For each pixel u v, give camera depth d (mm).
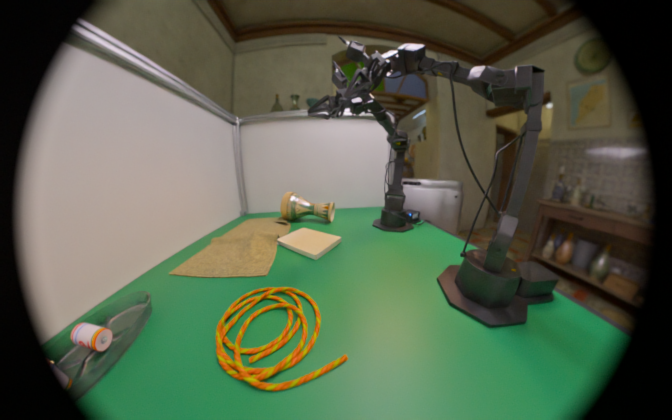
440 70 229
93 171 172
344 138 1022
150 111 311
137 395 66
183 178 510
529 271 209
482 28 1026
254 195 1065
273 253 486
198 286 303
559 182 874
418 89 1929
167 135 404
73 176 125
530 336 128
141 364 103
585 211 558
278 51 1443
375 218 864
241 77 1494
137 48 364
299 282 351
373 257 454
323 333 218
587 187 660
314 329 225
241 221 885
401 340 193
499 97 170
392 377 142
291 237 579
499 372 105
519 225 2159
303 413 105
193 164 566
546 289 172
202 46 862
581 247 646
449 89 1714
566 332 99
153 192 368
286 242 537
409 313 243
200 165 614
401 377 140
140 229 316
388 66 315
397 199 680
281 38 1377
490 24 876
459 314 217
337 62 1726
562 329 107
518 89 126
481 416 70
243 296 283
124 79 192
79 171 138
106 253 203
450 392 107
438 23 1192
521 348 119
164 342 150
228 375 135
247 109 1629
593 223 496
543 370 77
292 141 994
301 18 1299
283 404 113
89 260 157
